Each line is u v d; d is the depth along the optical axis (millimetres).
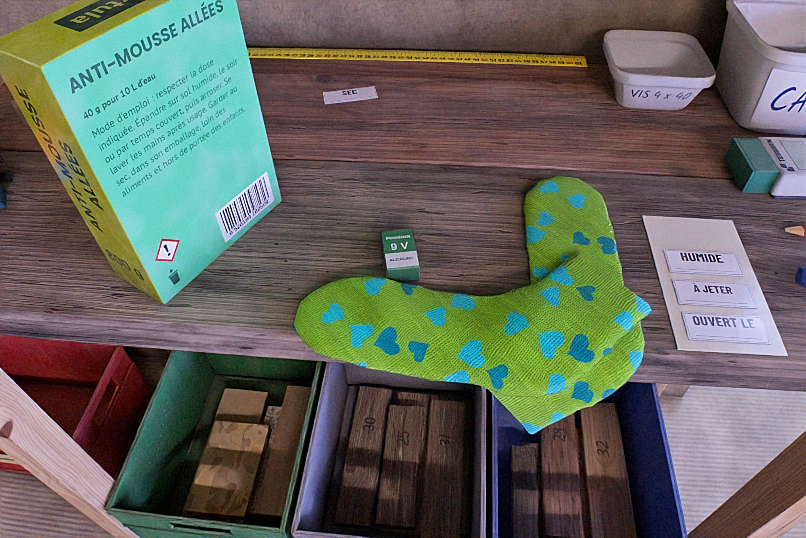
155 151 386
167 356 1359
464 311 432
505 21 679
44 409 1270
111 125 350
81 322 453
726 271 460
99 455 1100
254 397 1243
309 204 531
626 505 1052
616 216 510
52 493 1149
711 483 1130
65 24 332
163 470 1090
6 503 1134
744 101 580
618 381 403
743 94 579
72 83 317
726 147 577
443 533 1029
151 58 355
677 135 592
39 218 529
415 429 1171
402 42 711
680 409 1244
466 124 613
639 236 493
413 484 1093
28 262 490
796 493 611
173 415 1123
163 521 903
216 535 945
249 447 1137
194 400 1218
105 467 1122
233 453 1131
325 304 440
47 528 1100
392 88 667
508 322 417
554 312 419
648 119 613
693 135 592
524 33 688
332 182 552
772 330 420
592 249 473
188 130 404
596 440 1142
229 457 1125
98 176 355
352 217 518
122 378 1173
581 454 1145
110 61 332
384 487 1090
